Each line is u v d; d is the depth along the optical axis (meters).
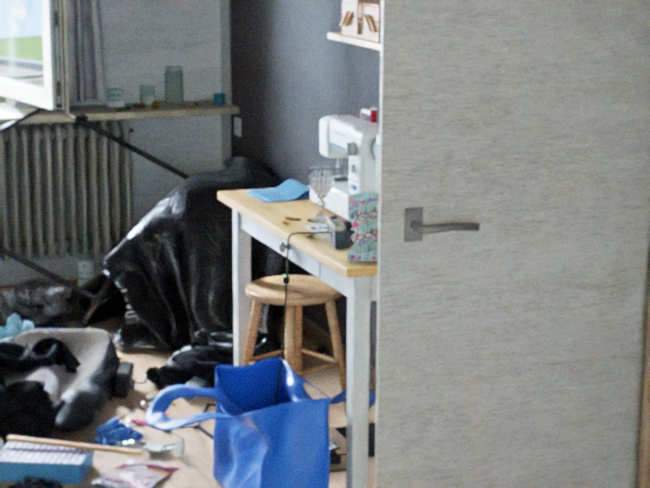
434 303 3.087
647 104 3.153
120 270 5.718
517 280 3.140
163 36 6.753
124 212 6.742
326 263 4.100
